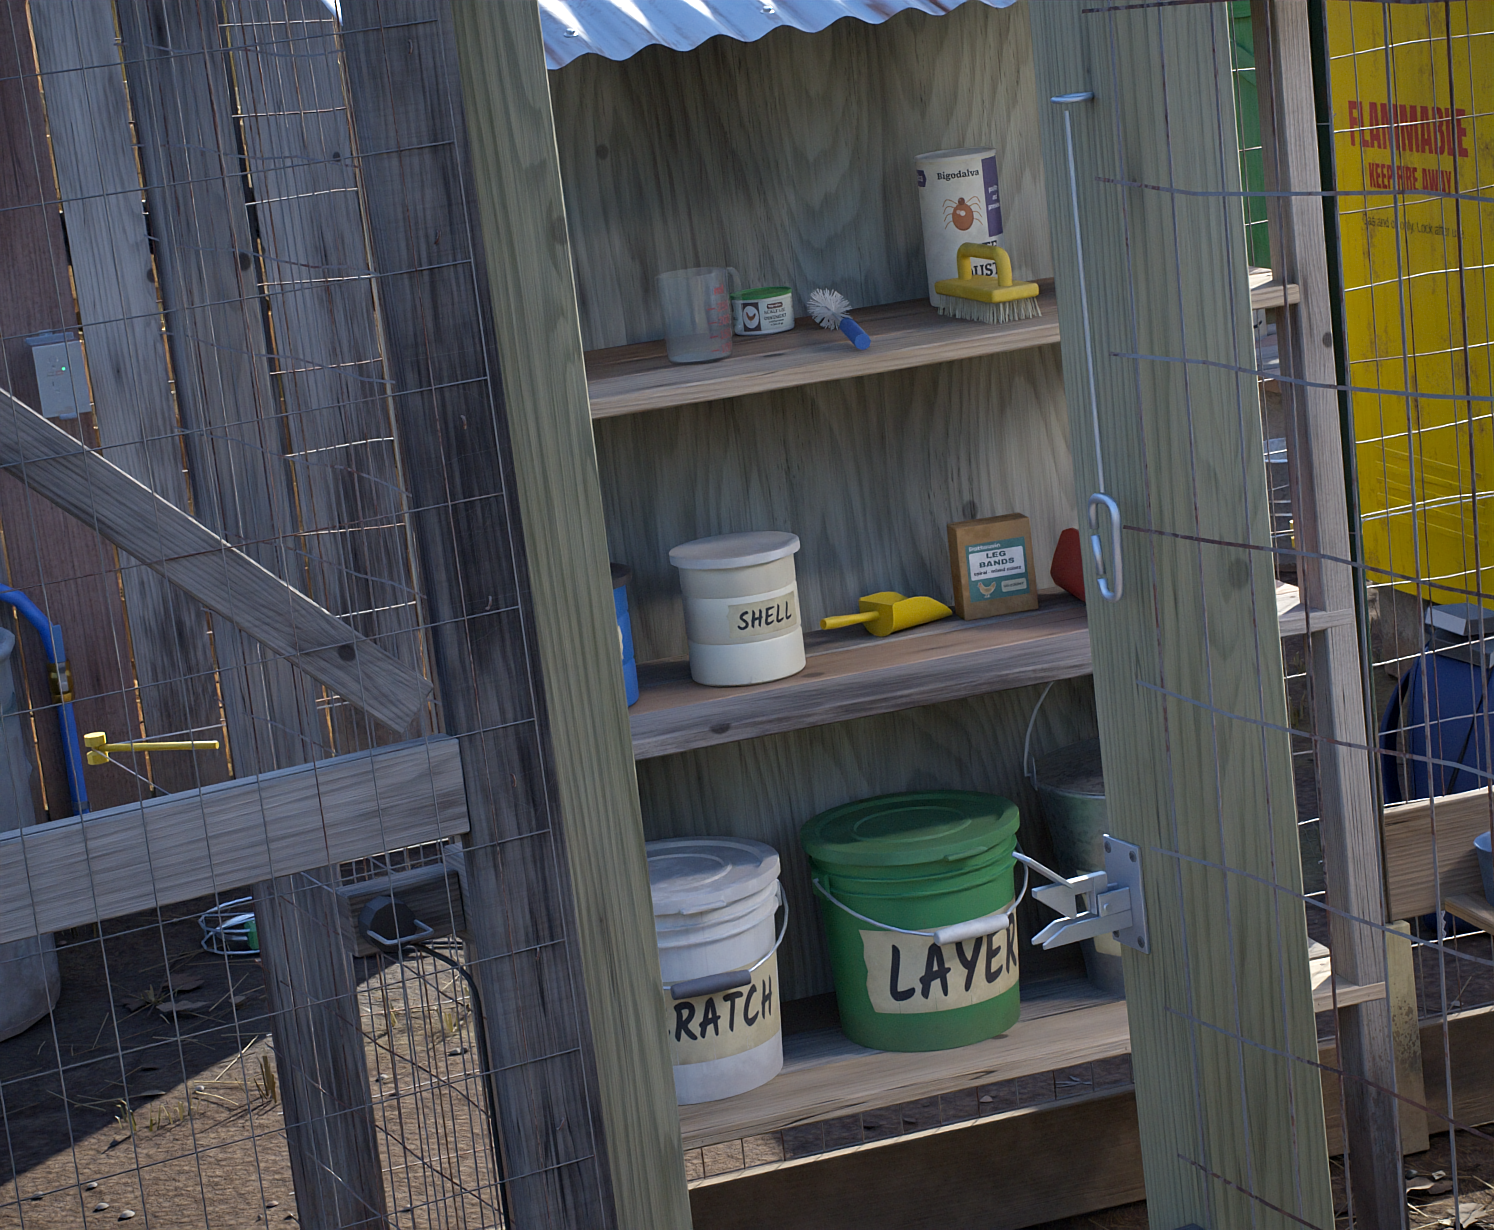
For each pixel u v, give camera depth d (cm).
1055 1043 413.2
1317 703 417.5
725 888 401.9
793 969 438.5
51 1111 544.6
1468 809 461.6
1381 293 667.5
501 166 319.2
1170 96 224.6
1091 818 419.1
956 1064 410.1
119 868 308.2
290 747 408.9
